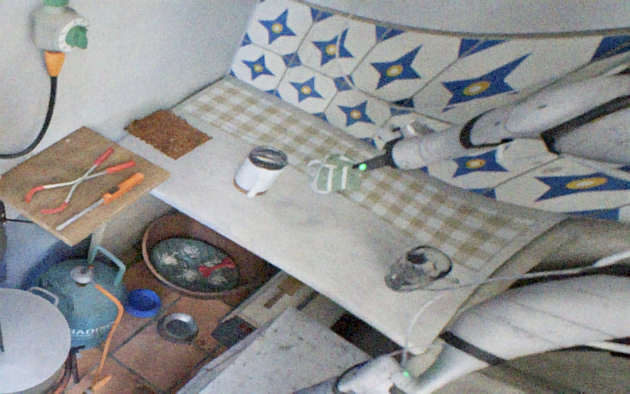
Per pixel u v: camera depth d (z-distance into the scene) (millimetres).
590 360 1184
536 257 1094
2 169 1033
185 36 1096
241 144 1279
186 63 1214
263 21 1205
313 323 1129
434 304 1035
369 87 1159
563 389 1089
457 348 680
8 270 1492
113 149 1059
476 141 795
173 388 1795
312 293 1613
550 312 634
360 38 1096
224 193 1195
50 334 1055
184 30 1070
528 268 1081
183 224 2032
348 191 1197
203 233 2057
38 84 888
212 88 1396
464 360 678
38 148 1065
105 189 1017
